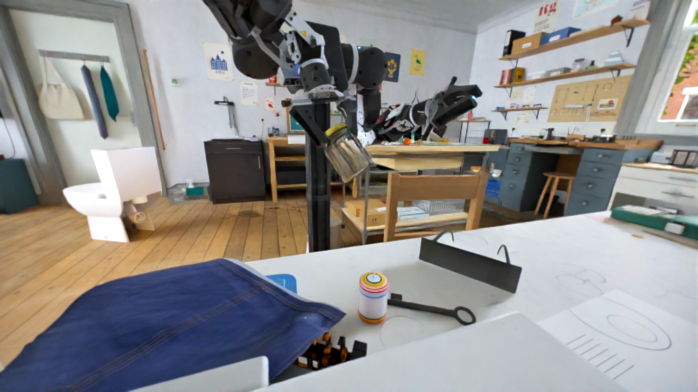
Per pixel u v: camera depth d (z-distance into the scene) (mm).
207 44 2950
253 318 313
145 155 1997
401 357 109
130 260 1744
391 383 98
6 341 1085
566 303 365
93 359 254
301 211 2849
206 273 407
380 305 308
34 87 2630
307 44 438
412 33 3728
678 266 479
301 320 251
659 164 2005
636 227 677
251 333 289
